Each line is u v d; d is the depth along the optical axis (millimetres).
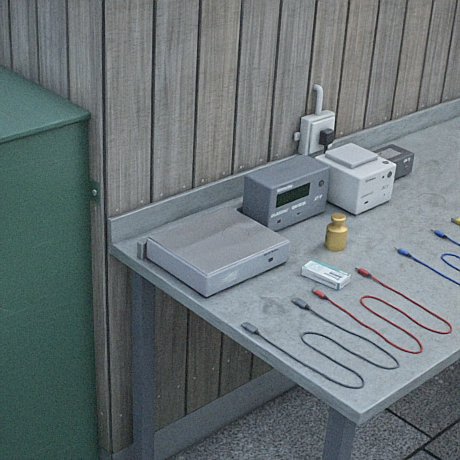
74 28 1797
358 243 2010
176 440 2456
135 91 1845
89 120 1858
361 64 2336
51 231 1915
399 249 1978
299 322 1725
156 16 1801
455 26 2575
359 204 2111
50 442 2184
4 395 2012
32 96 1910
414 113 2589
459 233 2077
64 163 1865
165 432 2405
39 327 2004
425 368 1612
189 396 2409
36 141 1792
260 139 2180
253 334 1682
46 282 1964
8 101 1878
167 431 2409
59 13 1824
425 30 2477
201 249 1838
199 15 1887
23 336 1981
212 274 1762
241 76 2044
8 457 2101
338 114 2355
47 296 1983
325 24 2172
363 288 1844
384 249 1992
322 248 1982
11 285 1898
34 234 1886
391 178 2163
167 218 2044
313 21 2145
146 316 2039
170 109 1934
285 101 2186
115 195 1926
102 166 1880
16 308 1934
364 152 2169
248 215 2042
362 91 2388
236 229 1920
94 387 2214
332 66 2257
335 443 1635
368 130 2453
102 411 2235
